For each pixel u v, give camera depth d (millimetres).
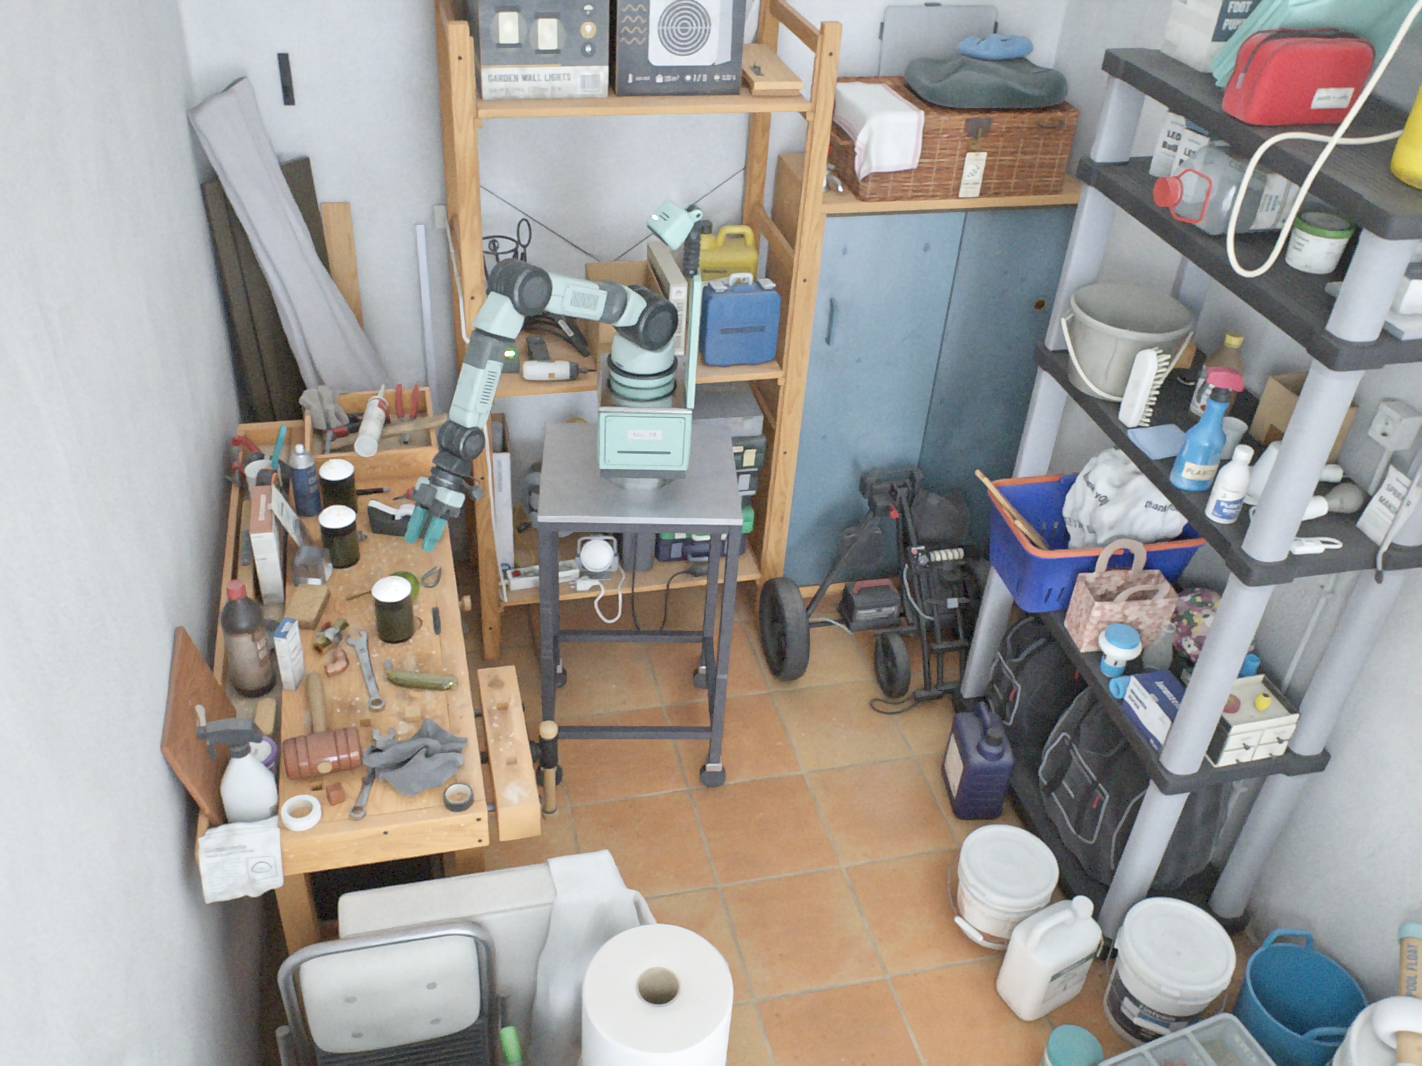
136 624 1889
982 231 3416
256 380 3294
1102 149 2644
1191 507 2444
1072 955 2726
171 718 2026
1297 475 2172
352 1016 2089
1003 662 3322
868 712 3613
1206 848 2974
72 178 1772
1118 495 2919
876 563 4015
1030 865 2933
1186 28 2490
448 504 2494
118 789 1695
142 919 1756
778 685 3684
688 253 2560
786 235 3519
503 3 2716
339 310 3259
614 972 1912
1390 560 2346
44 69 1667
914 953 2959
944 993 2877
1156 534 2965
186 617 2319
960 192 3300
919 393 3662
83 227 1806
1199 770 2631
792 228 3461
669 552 3751
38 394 1501
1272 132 2175
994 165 3286
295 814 2097
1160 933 2722
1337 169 2035
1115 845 2929
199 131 2956
